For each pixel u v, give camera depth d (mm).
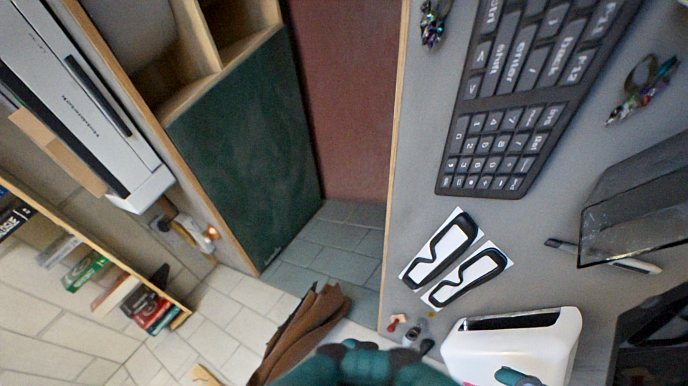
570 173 214
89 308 1009
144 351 1236
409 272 440
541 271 302
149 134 635
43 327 925
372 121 847
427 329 584
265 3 692
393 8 604
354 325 863
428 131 252
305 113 956
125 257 1015
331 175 1148
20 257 787
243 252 1024
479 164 236
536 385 270
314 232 1197
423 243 376
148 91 811
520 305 363
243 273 1253
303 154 1002
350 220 1142
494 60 179
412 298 515
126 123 611
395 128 268
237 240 980
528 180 225
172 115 631
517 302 362
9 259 772
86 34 464
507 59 177
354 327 859
